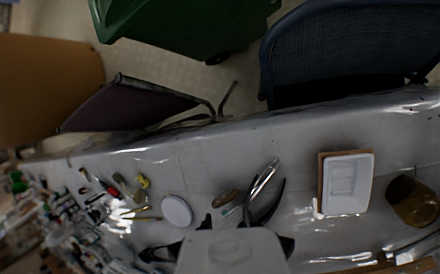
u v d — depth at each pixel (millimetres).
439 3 106
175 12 389
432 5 123
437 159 186
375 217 256
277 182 324
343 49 268
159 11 360
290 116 313
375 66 289
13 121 787
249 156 334
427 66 220
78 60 1183
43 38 979
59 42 1087
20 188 1261
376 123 230
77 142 1899
